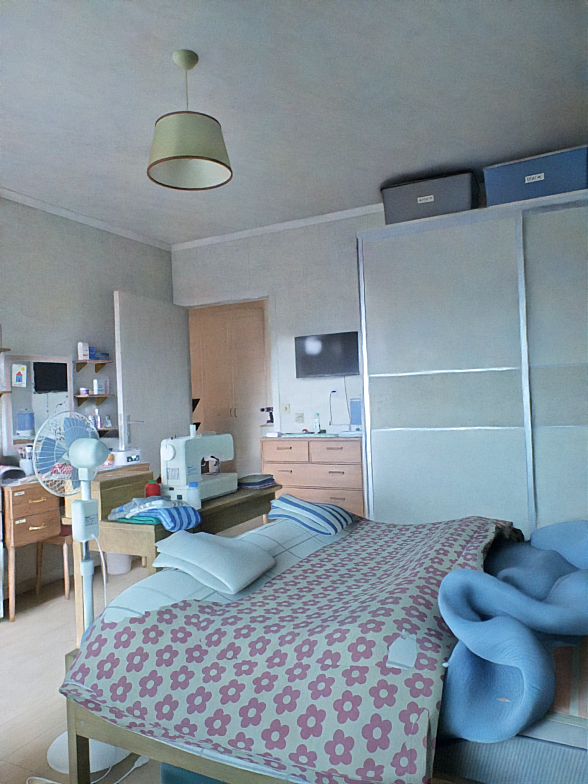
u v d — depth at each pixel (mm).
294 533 2325
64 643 2897
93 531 2006
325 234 4535
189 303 5132
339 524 2428
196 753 1385
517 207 3320
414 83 2645
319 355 4441
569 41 2372
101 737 1626
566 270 3255
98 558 4301
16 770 1893
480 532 2064
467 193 3545
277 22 2177
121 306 4352
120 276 4645
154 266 5020
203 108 2792
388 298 3693
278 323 4735
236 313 6809
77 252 4259
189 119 2231
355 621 1405
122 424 4314
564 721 1143
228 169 2317
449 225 3508
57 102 2682
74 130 2961
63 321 4118
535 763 1145
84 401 4168
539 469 3329
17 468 3401
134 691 1392
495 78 2631
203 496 2523
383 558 2108
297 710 1224
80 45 2267
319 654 1324
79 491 2076
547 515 3312
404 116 2956
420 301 3598
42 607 3434
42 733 2102
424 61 2473
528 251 3345
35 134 2987
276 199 4109
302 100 2755
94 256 4406
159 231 4757
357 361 4299
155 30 2194
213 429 6975
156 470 4662
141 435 4506
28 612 3359
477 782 1176
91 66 2410
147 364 4613
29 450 3673
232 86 2607
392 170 3663
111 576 4000
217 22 2163
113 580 3907
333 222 4503
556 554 2028
